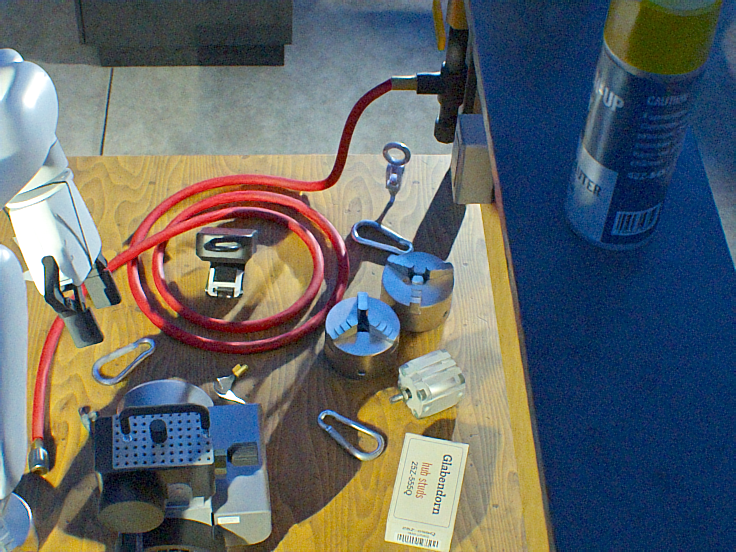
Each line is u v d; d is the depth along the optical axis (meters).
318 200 1.959
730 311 0.846
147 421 1.388
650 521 0.741
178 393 1.556
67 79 3.399
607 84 0.785
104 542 1.571
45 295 1.266
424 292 1.781
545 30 1.026
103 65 3.430
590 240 0.876
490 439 1.697
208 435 1.378
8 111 1.099
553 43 1.015
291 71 3.455
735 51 3.613
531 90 0.977
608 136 0.807
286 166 2.003
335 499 1.628
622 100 0.782
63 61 3.446
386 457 1.672
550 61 1.001
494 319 1.827
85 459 1.647
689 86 0.770
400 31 3.585
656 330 0.833
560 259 0.868
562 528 0.736
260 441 1.518
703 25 0.734
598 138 0.816
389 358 1.739
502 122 0.953
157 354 1.760
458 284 1.866
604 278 0.859
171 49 3.402
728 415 0.792
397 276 1.797
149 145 3.250
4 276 0.966
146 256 1.872
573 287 0.853
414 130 3.328
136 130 3.283
